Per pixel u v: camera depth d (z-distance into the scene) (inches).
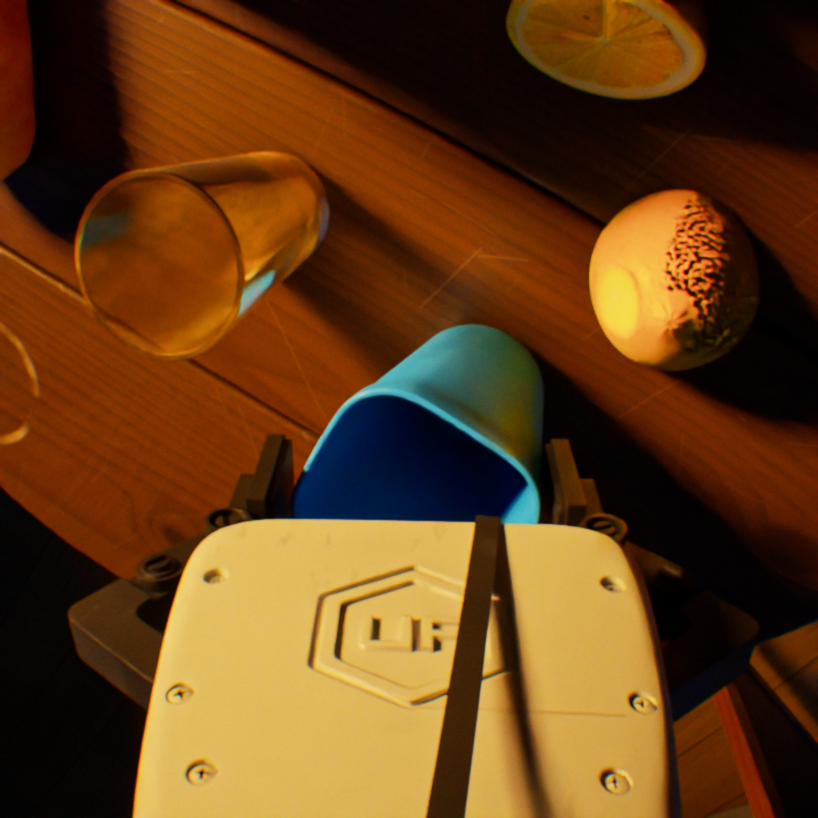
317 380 14.25
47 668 81.94
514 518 10.77
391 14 11.82
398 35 11.91
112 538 16.77
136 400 15.37
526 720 5.82
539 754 5.55
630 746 5.66
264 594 7.08
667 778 5.47
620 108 11.50
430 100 12.15
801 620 13.55
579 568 7.44
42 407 16.05
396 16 11.81
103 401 15.59
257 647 6.50
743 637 7.81
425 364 10.69
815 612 13.43
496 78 11.79
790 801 37.23
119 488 16.24
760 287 11.87
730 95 11.03
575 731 5.75
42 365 15.68
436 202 12.67
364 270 13.35
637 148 11.64
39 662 81.96
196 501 15.84
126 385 15.31
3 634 82.03
